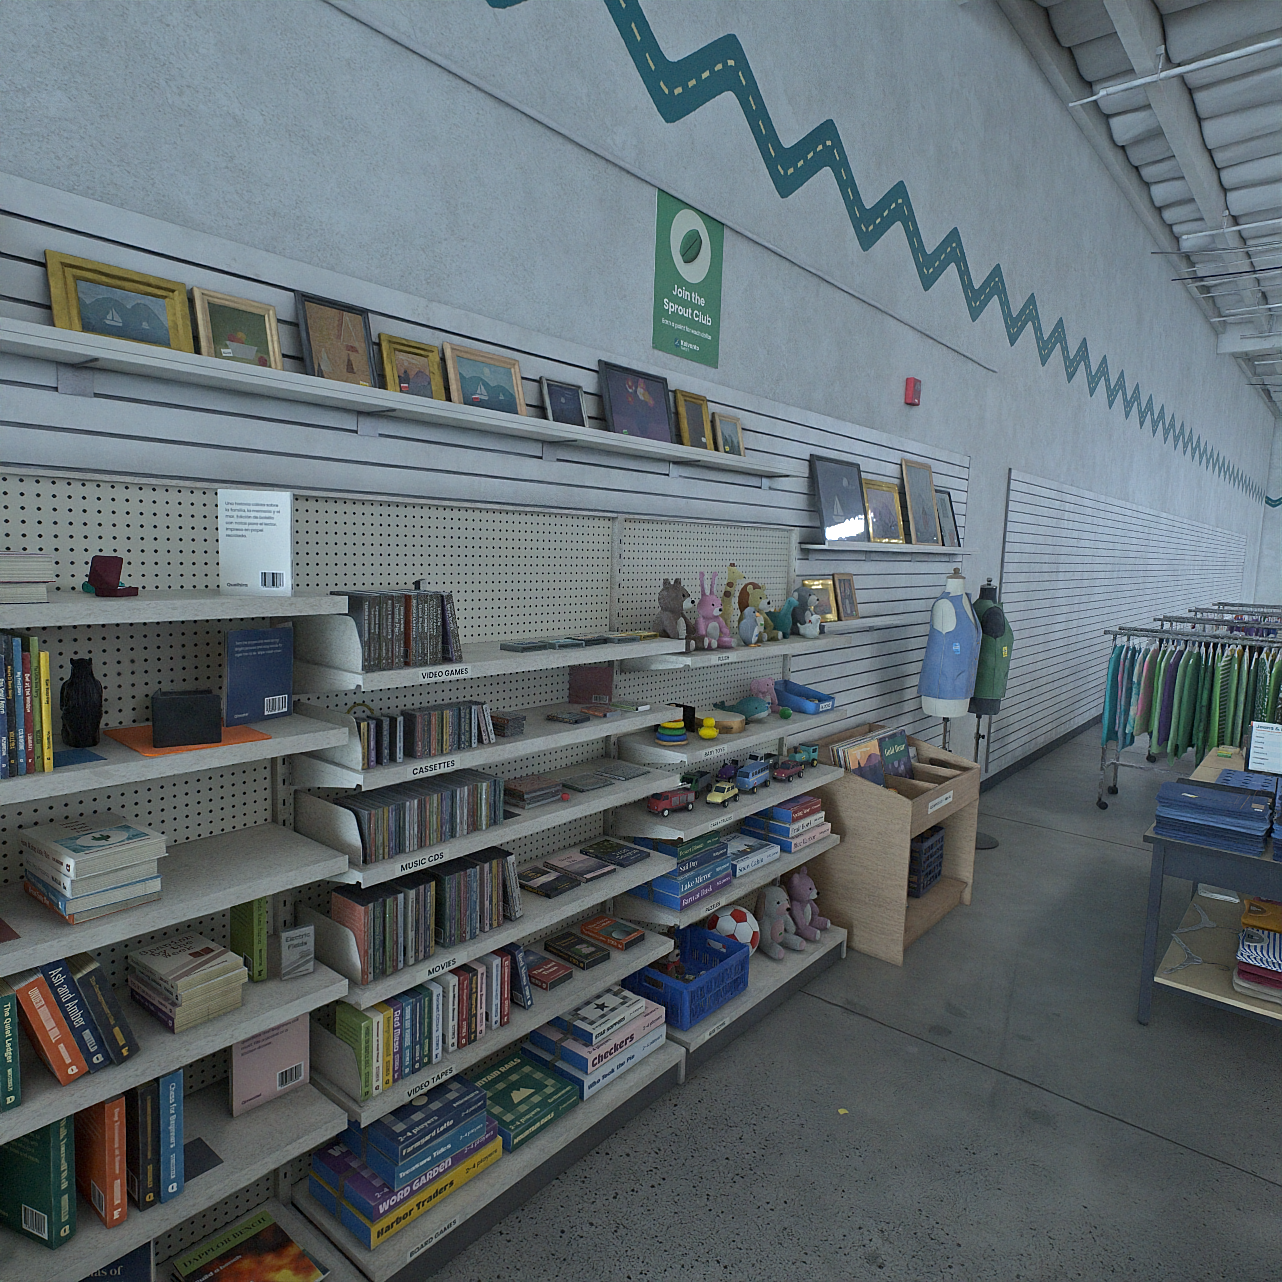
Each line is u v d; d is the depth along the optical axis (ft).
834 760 12.915
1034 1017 11.152
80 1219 5.305
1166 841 10.679
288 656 6.289
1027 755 24.378
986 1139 8.808
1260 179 26.574
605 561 9.520
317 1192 7.038
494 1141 7.523
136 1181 5.384
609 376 9.421
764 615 11.021
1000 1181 8.235
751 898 12.713
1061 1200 8.032
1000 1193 8.083
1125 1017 11.248
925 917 13.147
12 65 5.289
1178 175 26.299
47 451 5.537
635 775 9.010
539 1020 7.798
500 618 8.410
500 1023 7.585
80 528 5.585
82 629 5.647
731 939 10.704
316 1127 6.149
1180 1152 8.751
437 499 7.935
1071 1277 7.195
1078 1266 7.307
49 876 5.050
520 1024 7.615
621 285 9.612
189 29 6.015
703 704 11.270
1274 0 17.990
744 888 10.402
